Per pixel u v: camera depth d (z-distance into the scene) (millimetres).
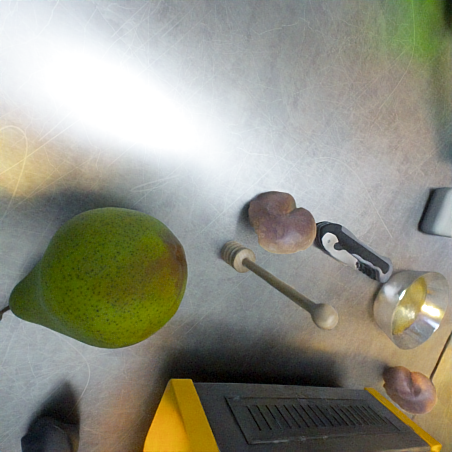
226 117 194
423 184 313
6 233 156
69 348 186
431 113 287
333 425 231
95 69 155
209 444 165
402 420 290
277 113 211
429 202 325
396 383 361
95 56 154
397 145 279
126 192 176
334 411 252
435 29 259
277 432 198
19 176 152
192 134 186
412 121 279
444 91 287
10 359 173
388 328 308
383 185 286
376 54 238
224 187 206
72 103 154
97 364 198
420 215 326
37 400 186
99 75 156
